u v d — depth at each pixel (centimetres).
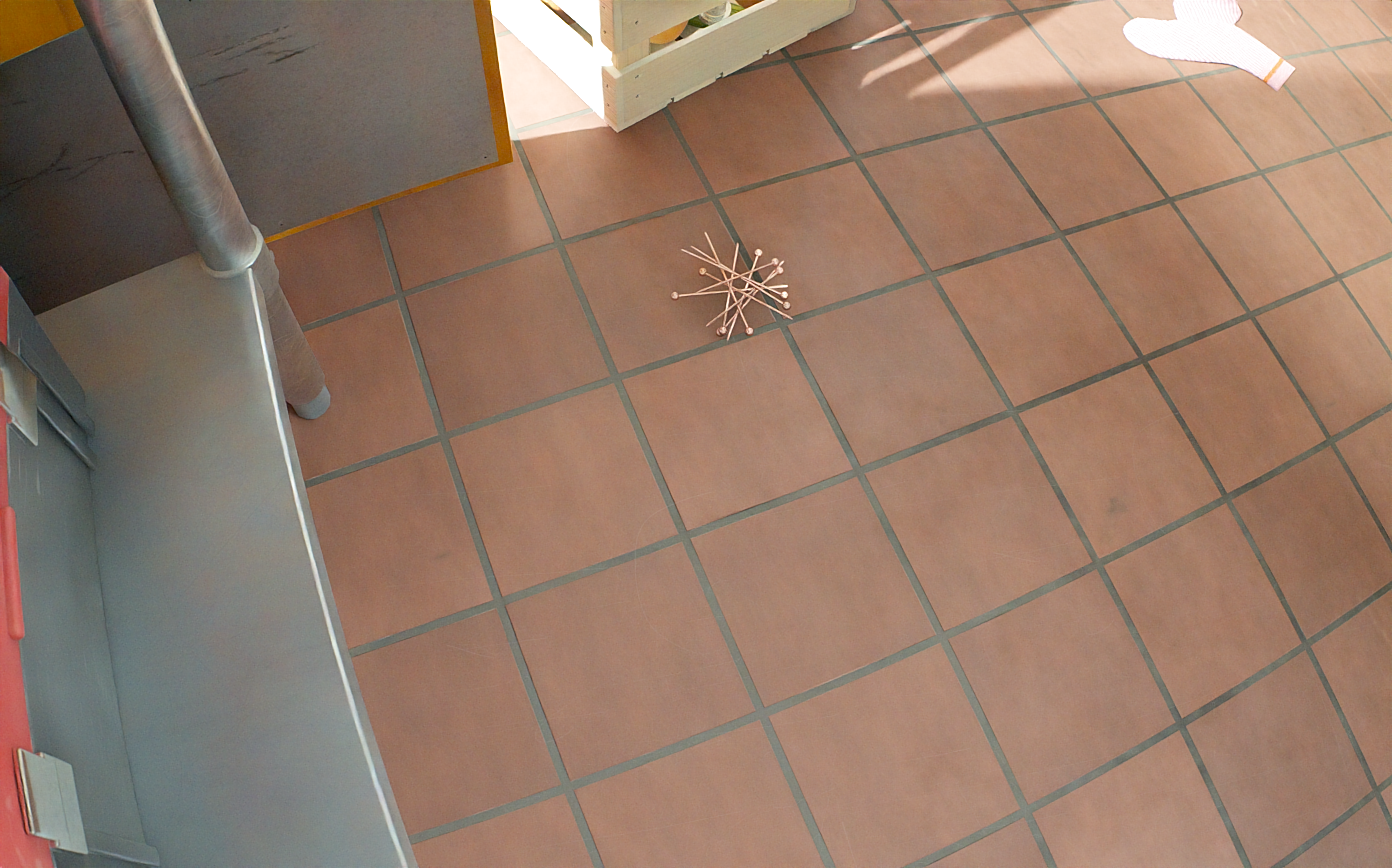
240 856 48.8
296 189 88.7
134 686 52.8
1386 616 79.4
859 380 89.3
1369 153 107.4
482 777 72.6
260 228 90.7
